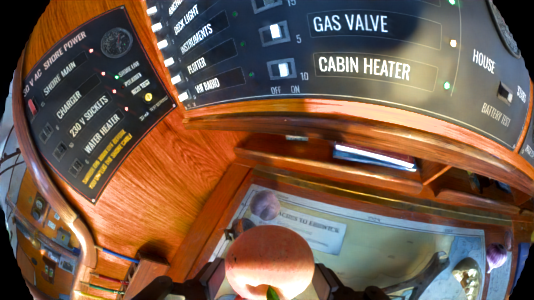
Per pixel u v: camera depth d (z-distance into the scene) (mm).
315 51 79
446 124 52
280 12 65
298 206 253
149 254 176
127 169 151
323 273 79
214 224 272
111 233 119
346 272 153
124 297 89
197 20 86
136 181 168
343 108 102
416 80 52
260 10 67
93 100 79
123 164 144
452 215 113
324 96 101
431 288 68
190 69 140
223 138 344
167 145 216
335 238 195
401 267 120
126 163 149
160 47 116
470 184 111
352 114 101
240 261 78
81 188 77
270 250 80
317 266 90
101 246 96
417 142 72
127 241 144
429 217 141
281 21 70
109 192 123
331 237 198
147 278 145
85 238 69
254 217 262
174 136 226
